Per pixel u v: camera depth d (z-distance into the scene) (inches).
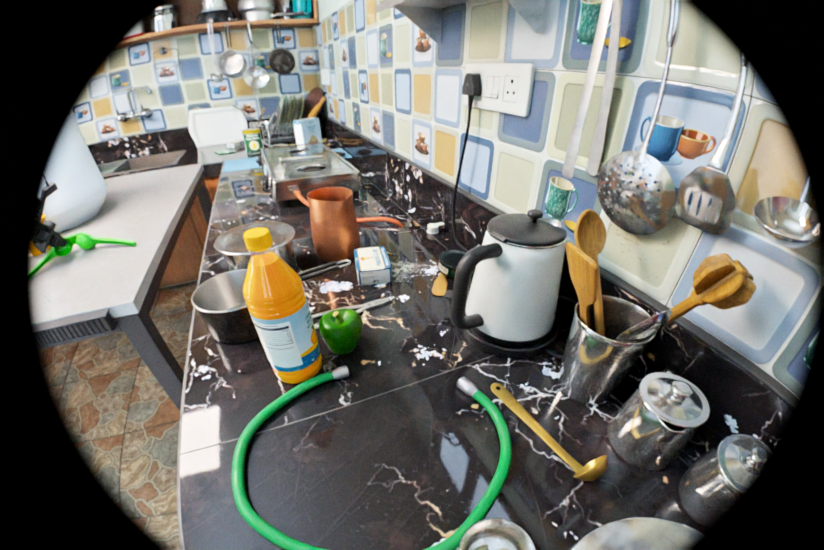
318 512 13.96
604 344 16.01
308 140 69.33
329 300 27.51
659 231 17.64
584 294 15.13
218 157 72.43
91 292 26.01
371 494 14.78
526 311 20.72
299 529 13.26
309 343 19.15
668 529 10.74
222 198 48.64
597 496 14.55
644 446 14.77
